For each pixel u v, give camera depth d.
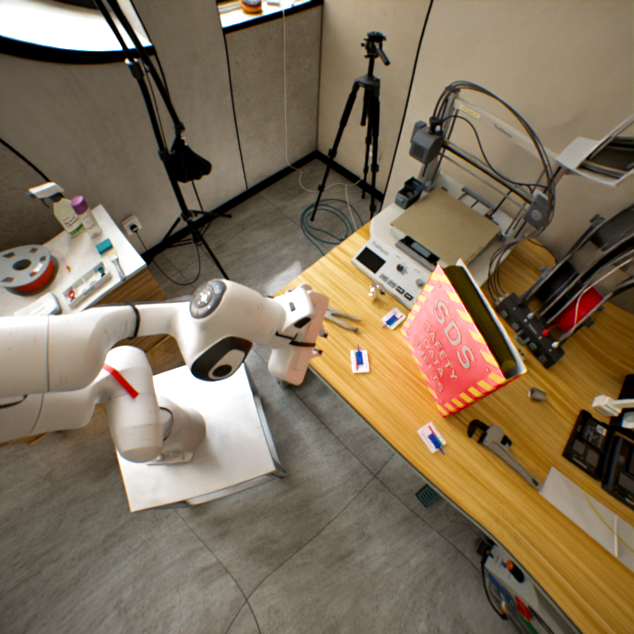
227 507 1.327
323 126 2.193
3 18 1.051
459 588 1.188
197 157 1.467
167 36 1.180
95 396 0.567
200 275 1.896
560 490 0.718
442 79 1.015
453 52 0.924
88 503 1.279
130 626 1.134
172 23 1.173
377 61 1.557
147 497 0.844
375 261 0.995
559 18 0.781
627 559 0.683
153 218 1.779
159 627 1.126
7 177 1.138
